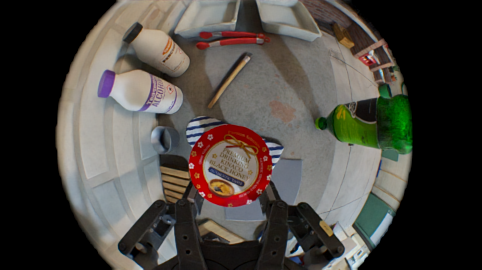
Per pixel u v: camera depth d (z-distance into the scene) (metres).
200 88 0.222
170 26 0.174
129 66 0.116
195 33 0.188
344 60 0.791
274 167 0.223
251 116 0.218
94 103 0.063
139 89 0.107
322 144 0.207
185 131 0.236
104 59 0.051
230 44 0.196
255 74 0.207
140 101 0.118
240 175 0.088
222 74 0.214
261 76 0.206
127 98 0.098
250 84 0.211
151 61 0.129
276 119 0.213
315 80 0.192
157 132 0.217
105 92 0.061
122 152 0.135
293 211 0.064
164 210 0.058
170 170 0.225
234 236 0.249
